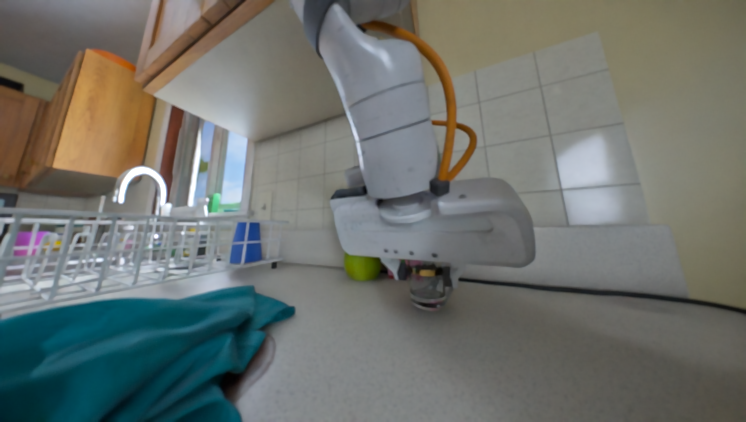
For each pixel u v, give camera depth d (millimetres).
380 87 120
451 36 450
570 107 333
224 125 599
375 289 291
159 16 427
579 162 318
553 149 335
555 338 156
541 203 331
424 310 214
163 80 417
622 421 88
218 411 92
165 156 1135
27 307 184
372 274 339
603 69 322
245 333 158
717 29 273
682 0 293
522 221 129
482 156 383
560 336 158
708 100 267
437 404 99
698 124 268
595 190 304
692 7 287
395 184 144
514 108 371
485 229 151
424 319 192
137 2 1093
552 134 339
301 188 588
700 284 247
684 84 279
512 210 127
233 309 163
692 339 150
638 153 290
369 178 156
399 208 178
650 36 303
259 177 688
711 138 261
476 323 183
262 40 333
